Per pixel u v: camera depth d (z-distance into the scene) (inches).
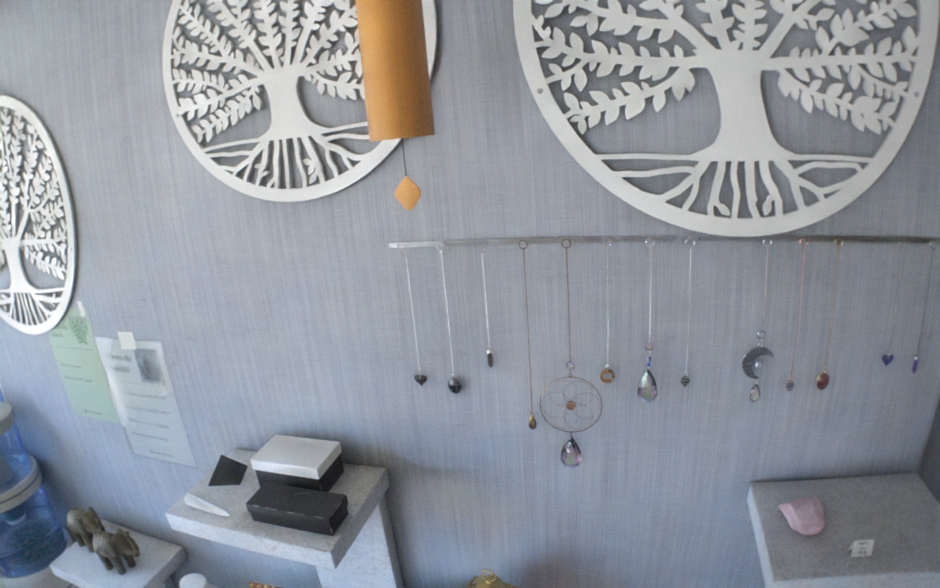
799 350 29.55
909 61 22.73
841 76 24.35
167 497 48.71
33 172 41.35
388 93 23.61
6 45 38.23
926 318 26.54
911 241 25.59
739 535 34.19
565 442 35.37
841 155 25.37
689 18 25.88
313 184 34.43
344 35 30.97
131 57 35.13
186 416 44.04
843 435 30.15
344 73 31.27
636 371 32.69
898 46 22.49
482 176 31.57
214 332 40.25
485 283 33.50
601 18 27.15
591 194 30.28
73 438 51.02
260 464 36.74
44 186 41.04
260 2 31.10
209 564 50.46
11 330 49.15
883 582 22.50
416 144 31.97
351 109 32.30
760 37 25.09
